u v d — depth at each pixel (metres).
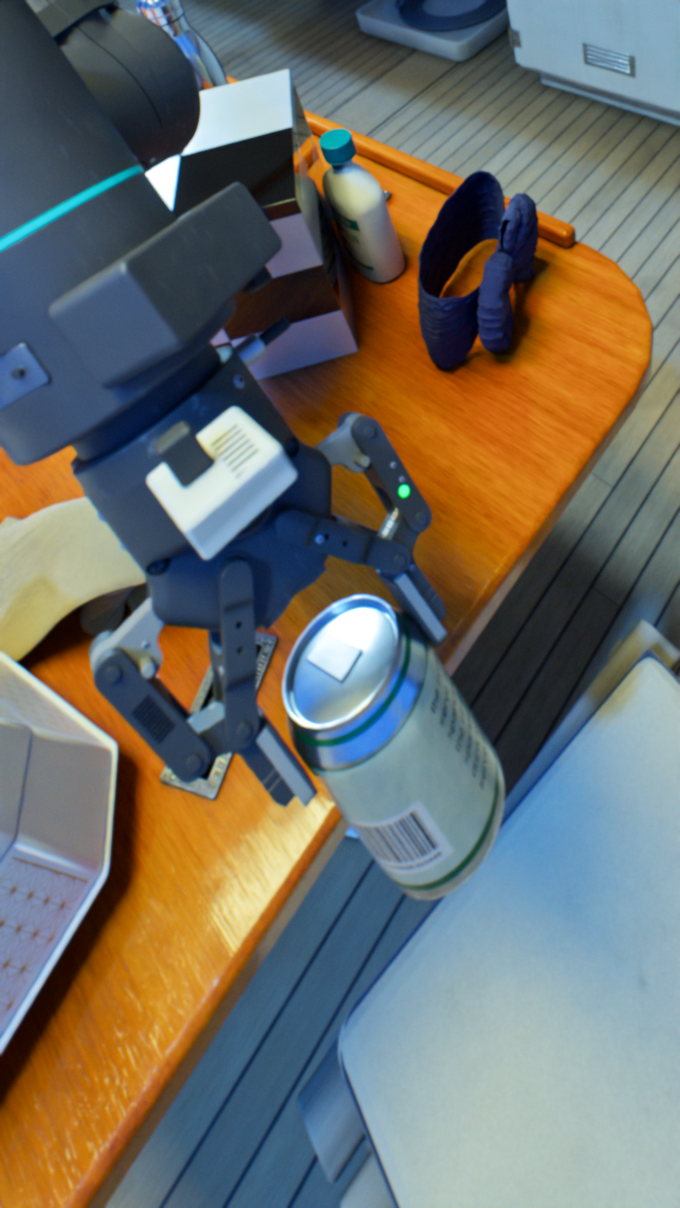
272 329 0.348
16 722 0.407
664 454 1.343
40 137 0.278
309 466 0.336
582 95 2.207
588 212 1.839
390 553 0.345
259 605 0.315
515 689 1.106
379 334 0.714
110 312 0.257
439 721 0.334
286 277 0.632
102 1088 0.385
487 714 1.089
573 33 1.980
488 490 0.581
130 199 0.297
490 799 0.354
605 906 0.566
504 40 2.517
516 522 0.558
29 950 0.389
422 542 0.558
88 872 0.413
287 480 0.254
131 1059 0.390
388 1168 0.500
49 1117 0.381
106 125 0.311
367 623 0.349
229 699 0.303
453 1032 0.533
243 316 0.646
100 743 0.457
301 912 0.966
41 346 0.266
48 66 0.295
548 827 0.602
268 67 2.626
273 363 0.686
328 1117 0.545
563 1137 0.495
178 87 0.450
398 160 0.880
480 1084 0.515
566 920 0.563
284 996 0.916
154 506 0.286
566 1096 0.507
